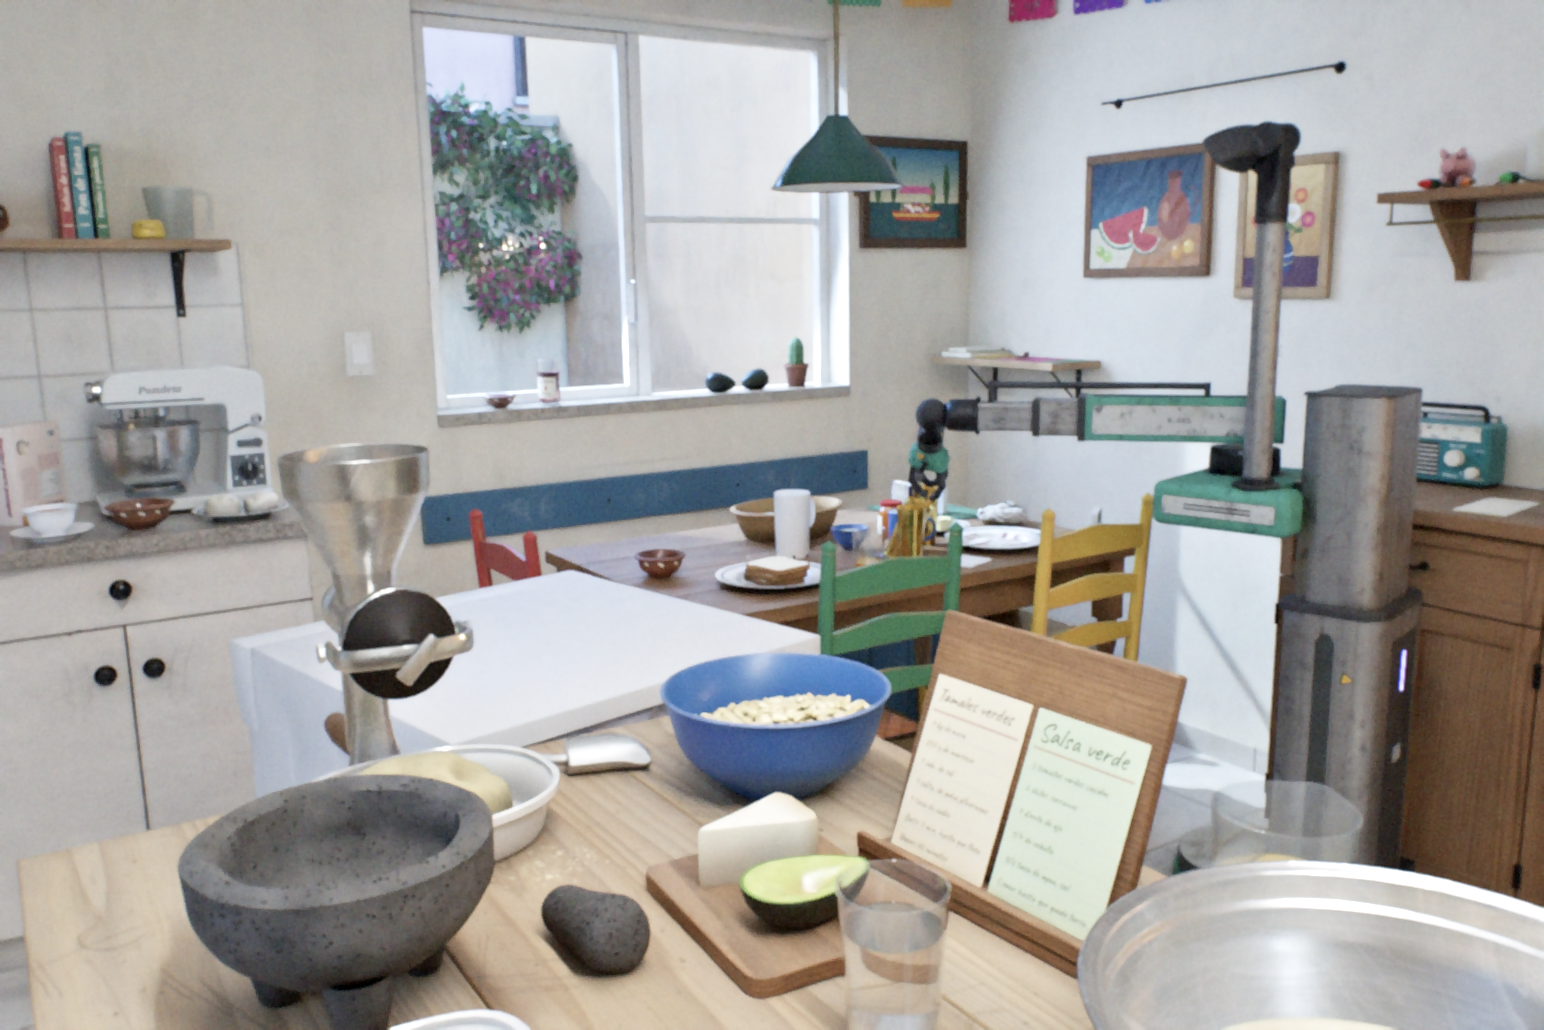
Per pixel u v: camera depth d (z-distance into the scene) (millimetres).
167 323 2985
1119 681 941
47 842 2549
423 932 785
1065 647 985
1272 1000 783
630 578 2750
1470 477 2805
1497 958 748
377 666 1069
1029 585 2892
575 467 3615
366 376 3258
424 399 3349
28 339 2838
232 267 3044
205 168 2984
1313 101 3157
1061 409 2665
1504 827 2529
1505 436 2811
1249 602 3491
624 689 1608
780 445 3986
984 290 4247
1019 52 3986
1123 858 909
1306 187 3182
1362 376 3131
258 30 3001
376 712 1228
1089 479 3943
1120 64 3654
